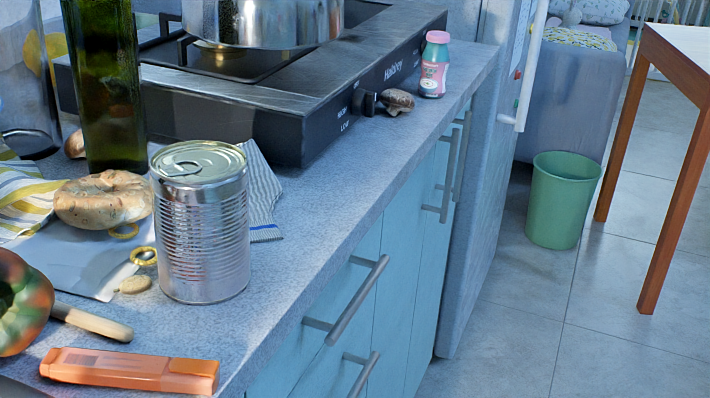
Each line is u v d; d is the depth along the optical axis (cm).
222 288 53.1
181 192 48.4
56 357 45.0
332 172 75.3
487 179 154.3
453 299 163.9
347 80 79.3
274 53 88.1
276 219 65.6
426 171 109.3
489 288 208.9
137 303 53.0
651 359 184.6
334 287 77.3
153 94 75.7
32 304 45.3
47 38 89.3
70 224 59.1
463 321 176.2
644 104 369.6
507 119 143.2
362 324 93.4
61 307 50.2
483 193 153.4
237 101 71.9
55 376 44.5
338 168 76.3
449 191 108.9
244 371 48.4
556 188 219.4
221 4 73.7
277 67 81.2
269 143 72.7
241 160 52.2
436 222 128.3
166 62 79.6
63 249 58.6
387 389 121.2
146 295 54.0
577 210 222.7
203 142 54.3
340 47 91.1
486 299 203.8
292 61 84.5
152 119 77.3
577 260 226.3
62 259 57.1
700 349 189.7
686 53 187.7
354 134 85.1
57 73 79.7
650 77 401.1
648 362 183.4
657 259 192.9
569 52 233.4
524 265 221.5
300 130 70.5
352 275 83.1
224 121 73.6
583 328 194.6
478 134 143.1
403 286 113.4
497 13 130.9
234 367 47.5
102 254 57.9
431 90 97.4
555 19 330.7
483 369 176.8
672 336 193.9
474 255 165.0
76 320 49.5
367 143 82.9
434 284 142.9
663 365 182.7
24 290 45.0
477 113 141.2
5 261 44.2
